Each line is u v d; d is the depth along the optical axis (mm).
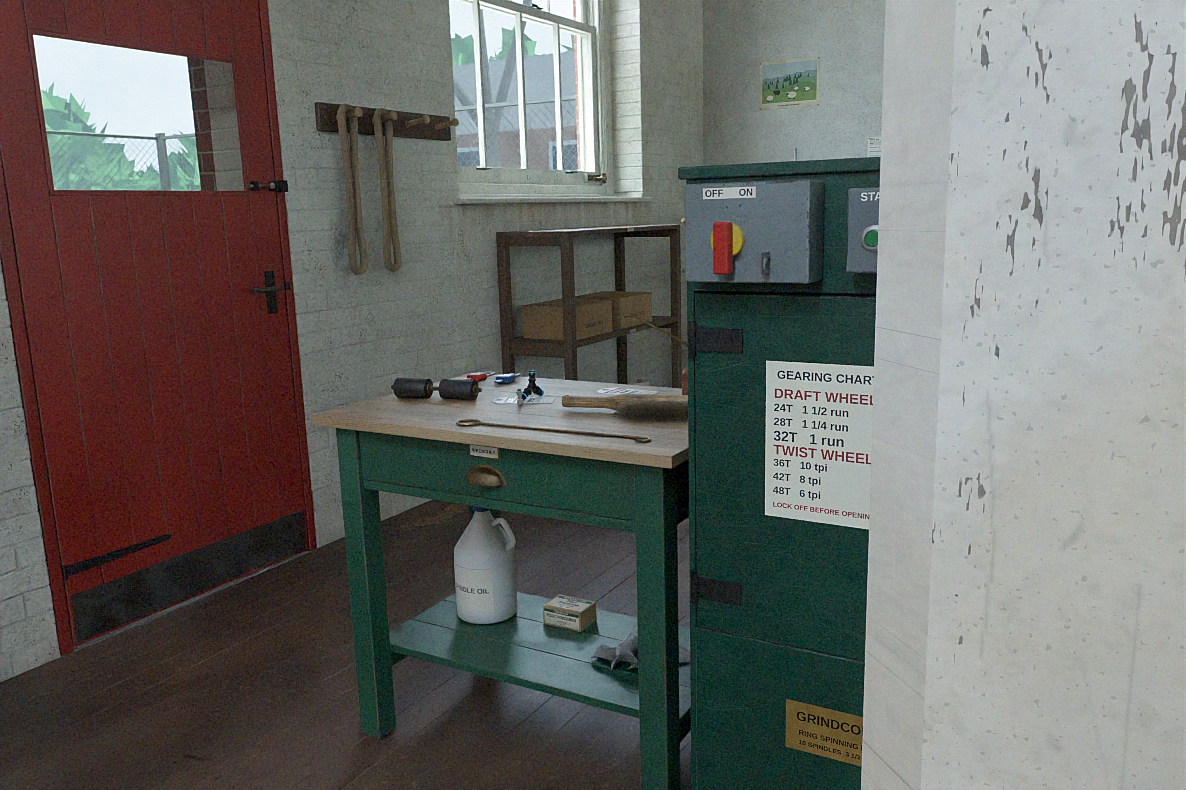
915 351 288
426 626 2372
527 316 4575
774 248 1402
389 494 3930
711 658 1675
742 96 6213
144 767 2180
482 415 2071
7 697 2523
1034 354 264
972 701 291
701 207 1447
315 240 3476
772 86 6099
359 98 3614
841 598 1529
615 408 2054
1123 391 254
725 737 1690
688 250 1471
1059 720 279
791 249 1389
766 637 1610
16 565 2620
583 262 5153
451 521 3870
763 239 1408
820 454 1501
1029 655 280
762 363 1522
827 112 5960
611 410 2087
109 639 2859
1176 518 254
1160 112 239
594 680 2075
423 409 2153
